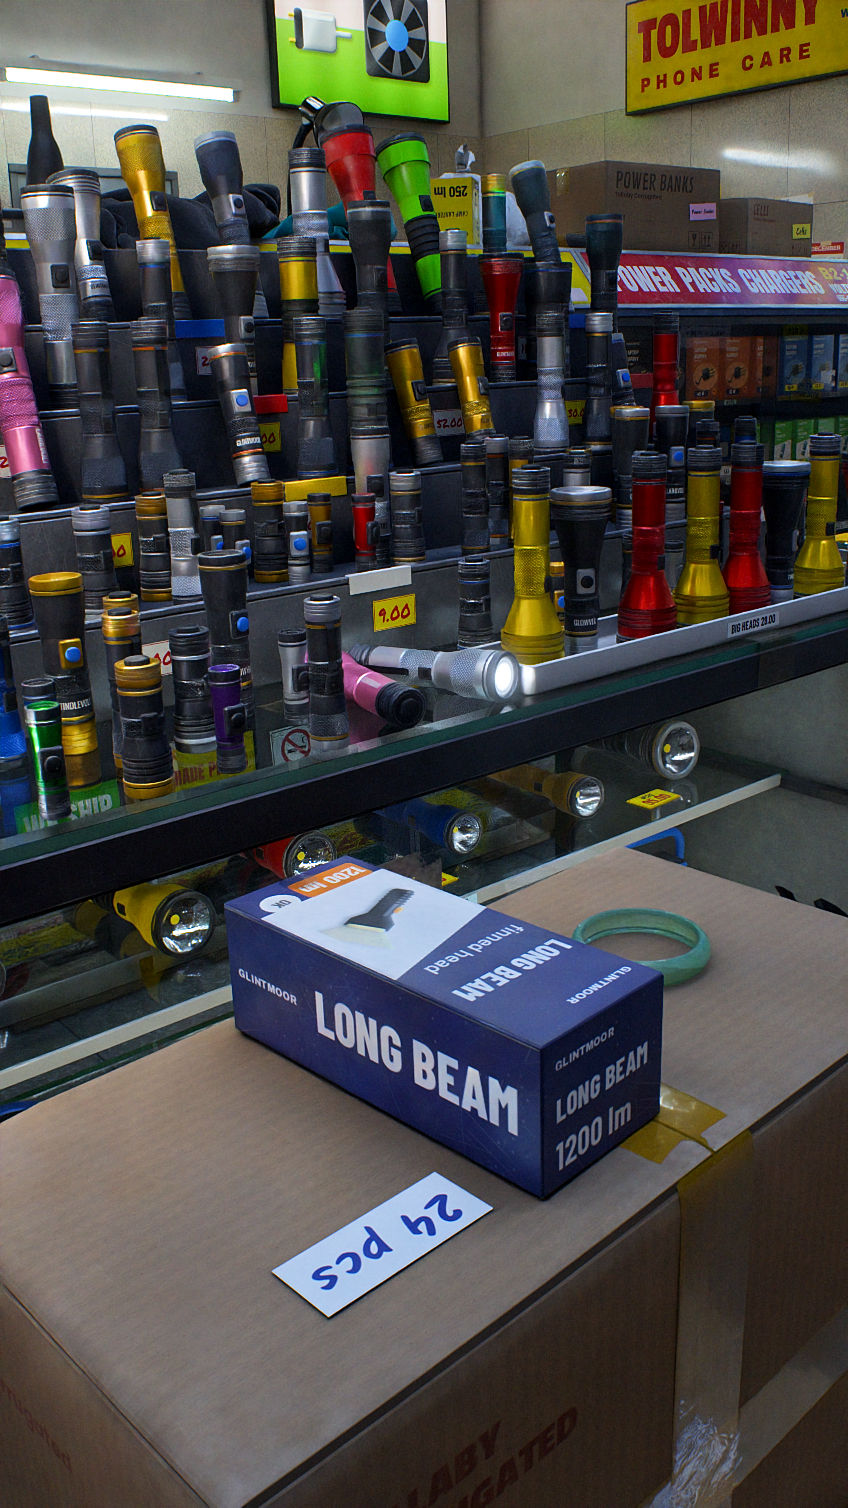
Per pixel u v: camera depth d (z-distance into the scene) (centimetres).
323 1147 48.4
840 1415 61.4
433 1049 47.0
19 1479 46.0
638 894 69.6
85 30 592.0
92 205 106.2
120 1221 44.5
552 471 118.5
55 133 594.0
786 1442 57.2
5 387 90.0
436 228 128.7
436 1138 48.2
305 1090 52.2
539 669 87.9
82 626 77.4
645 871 72.8
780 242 353.8
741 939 63.9
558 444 122.1
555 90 703.9
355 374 106.4
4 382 89.9
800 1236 53.5
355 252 114.7
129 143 108.6
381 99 697.8
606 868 73.4
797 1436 57.9
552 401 121.3
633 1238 44.2
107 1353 38.6
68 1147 49.0
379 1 683.4
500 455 110.1
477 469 104.0
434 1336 38.9
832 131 583.2
